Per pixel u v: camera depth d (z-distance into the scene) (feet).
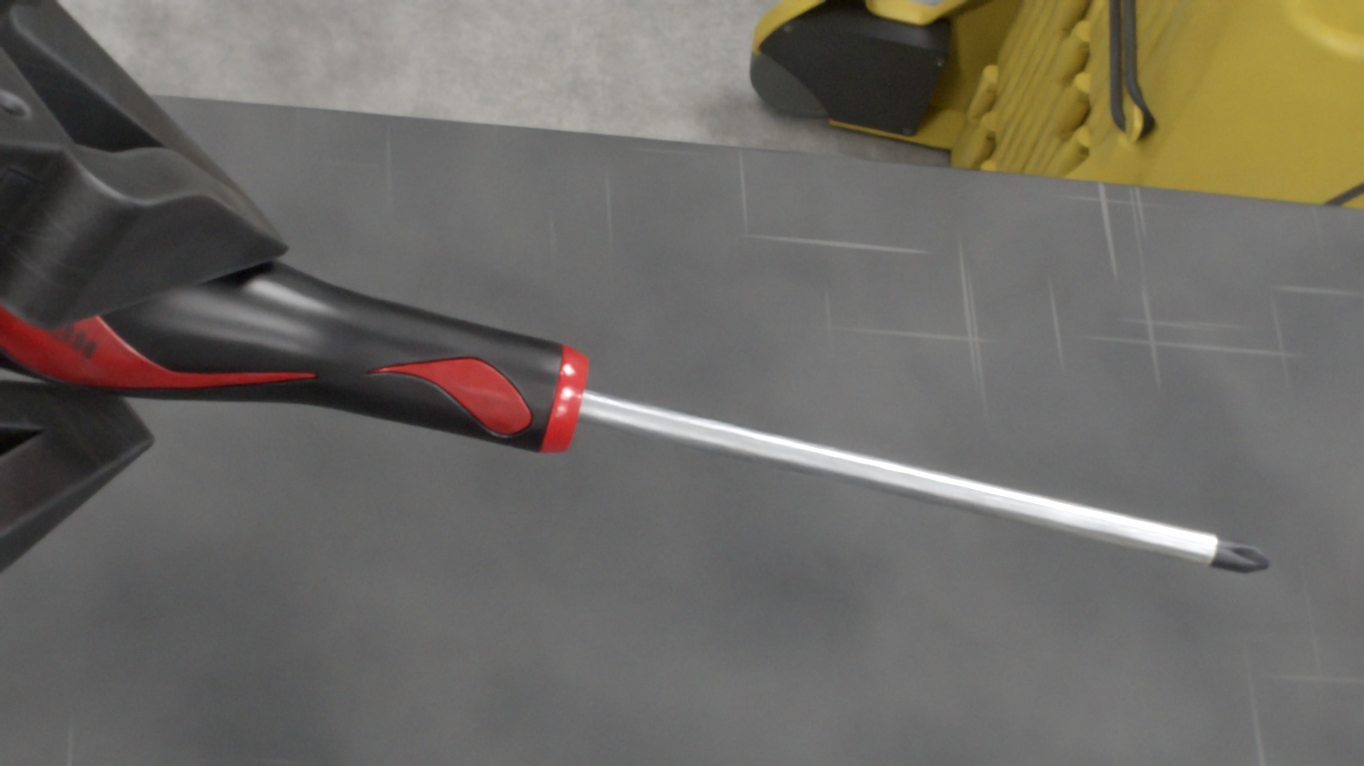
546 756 1.733
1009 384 1.940
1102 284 2.000
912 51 5.612
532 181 1.947
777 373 1.907
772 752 1.764
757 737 1.767
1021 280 1.987
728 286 1.935
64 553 1.737
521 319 1.889
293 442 1.808
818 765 1.766
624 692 1.765
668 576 1.813
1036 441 1.921
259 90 5.586
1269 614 1.888
